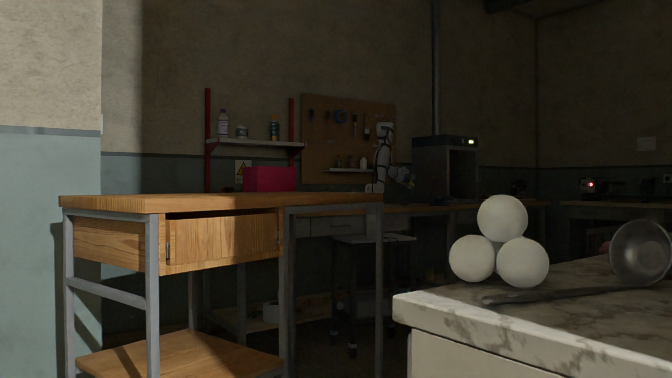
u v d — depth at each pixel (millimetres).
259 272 3543
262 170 3040
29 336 1618
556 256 5513
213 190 3330
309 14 3790
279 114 3636
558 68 5485
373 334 3266
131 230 1241
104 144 2911
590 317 504
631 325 472
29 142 1618
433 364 558
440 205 3746
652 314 511
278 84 3629
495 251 678
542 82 5648
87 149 1728
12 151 1588
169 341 1652
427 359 566
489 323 497
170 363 1448
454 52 4820
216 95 3338
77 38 1703
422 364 572
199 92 3266
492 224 661
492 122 5195
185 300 3215
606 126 5056
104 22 2902
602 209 4523
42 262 1643
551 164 5564
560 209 5476
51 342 1658
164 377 1341
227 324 2967
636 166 4815
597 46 5122
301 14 3746
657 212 4135
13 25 1584
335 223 3167
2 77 1568
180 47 3185
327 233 3129
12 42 1583
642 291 622
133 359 1476
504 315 516
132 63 3004
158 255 1163
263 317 3020
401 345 3040
